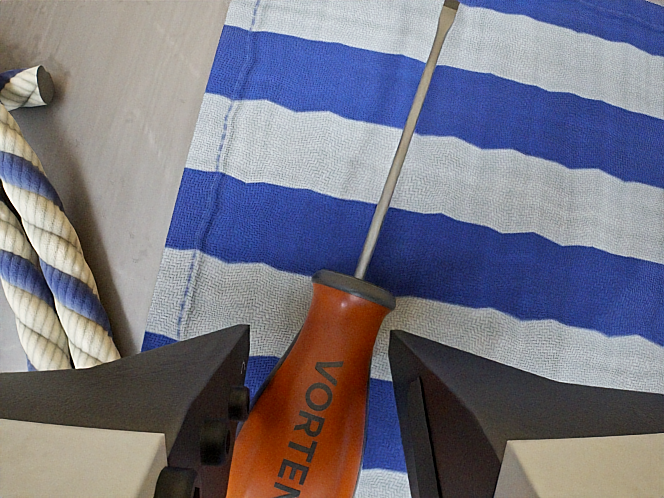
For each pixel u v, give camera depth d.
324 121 0.117
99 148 0.116
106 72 0.118
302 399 0.085
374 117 0.118
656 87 0.123
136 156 0.116
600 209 0.117
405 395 0.085
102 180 0.114
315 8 0.122
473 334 0.112
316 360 0.089
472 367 0.071
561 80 0.122
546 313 0.113
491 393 0.058
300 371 0.088
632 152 0.120
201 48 0.120
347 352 0.090
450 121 0.119
